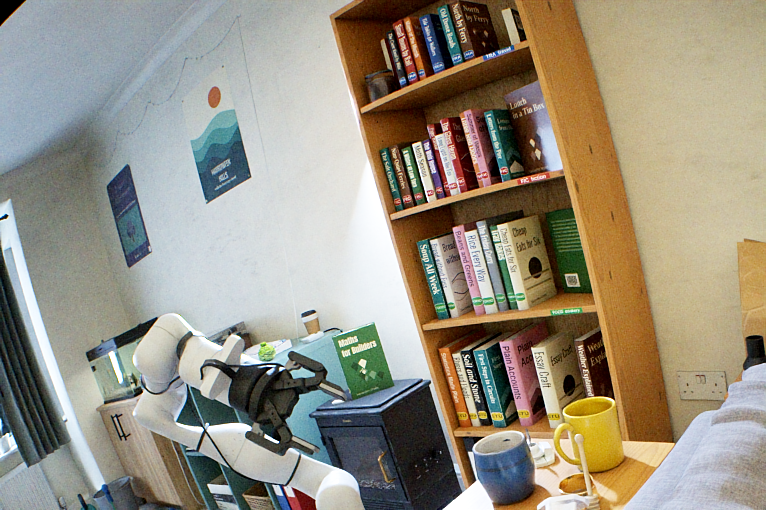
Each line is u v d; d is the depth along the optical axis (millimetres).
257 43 1809
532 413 1808
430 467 2215
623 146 1464
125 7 1439
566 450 1083
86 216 3016
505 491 938
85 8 1263
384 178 1586
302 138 1978
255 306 2629
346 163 1949
